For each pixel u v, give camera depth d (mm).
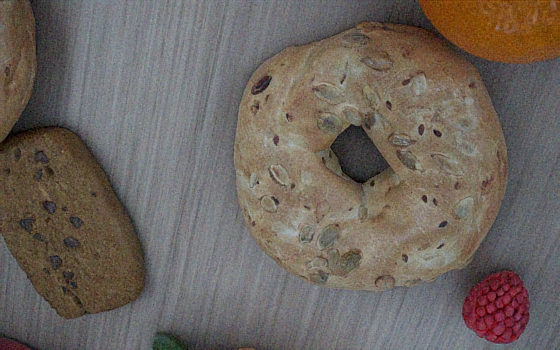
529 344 284
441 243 240
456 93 222
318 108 234
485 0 182
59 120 274
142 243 290
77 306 290
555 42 188
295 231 247
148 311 302
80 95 269
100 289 285
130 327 306
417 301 283
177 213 282
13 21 238
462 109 223
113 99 268
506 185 260
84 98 269
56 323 311
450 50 227
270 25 250
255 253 285
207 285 293
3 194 274
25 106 265
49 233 277
